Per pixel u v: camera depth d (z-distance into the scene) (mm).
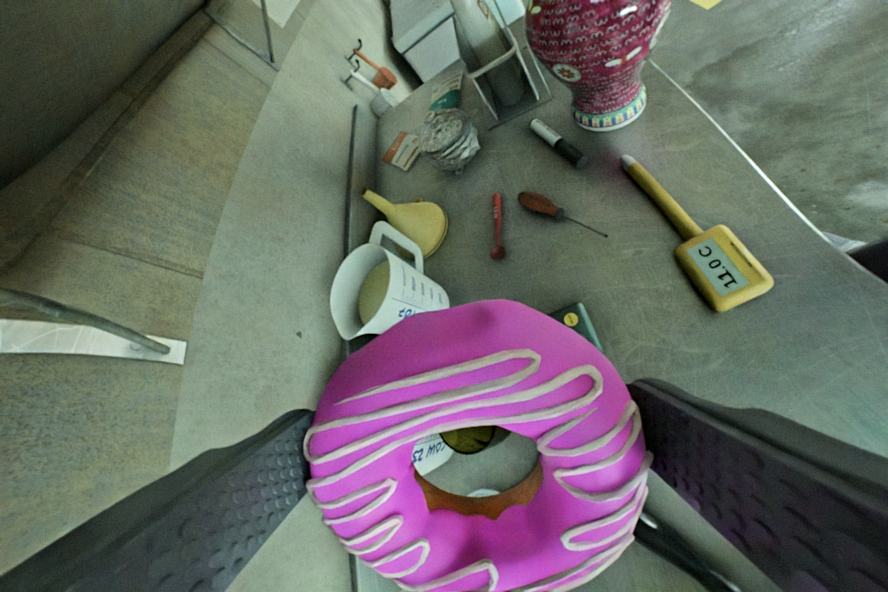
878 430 171
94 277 214
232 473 52
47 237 196
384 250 343
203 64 377
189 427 244
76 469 173
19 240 186
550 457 65
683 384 246
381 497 69
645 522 211
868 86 767
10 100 162
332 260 503
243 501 53
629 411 59
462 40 445
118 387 206
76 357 190
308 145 545
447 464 368
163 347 238
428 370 61
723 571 188
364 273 419
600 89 305
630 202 328
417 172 601
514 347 61
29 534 158
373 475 67
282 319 382
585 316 299
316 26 729
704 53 1071
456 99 589
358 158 652
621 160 335
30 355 174
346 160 642
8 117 166
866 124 741
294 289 415
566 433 60
